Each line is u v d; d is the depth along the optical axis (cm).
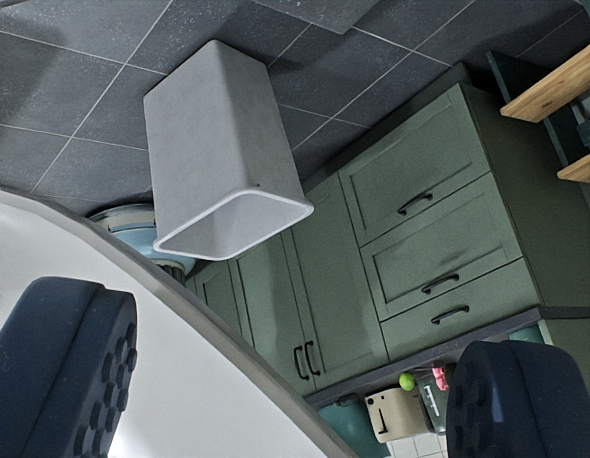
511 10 198.9
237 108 173.3
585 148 223.8
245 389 9.1
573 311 191.7
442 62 217.0
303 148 250.4
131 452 12.4
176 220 175.4
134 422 12.2
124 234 251.5
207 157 171.8
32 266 9.7
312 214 261.3
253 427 10.0
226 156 166.8
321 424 5.6
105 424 6.8
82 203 252.3
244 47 187.5
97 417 6.2
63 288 6.8
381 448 250.3
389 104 234.2
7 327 6.4
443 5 189.6
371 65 209.5
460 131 209.2
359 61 206.0
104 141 216.2
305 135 241.6
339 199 248.8
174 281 6.5
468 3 191.2
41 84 183.0
